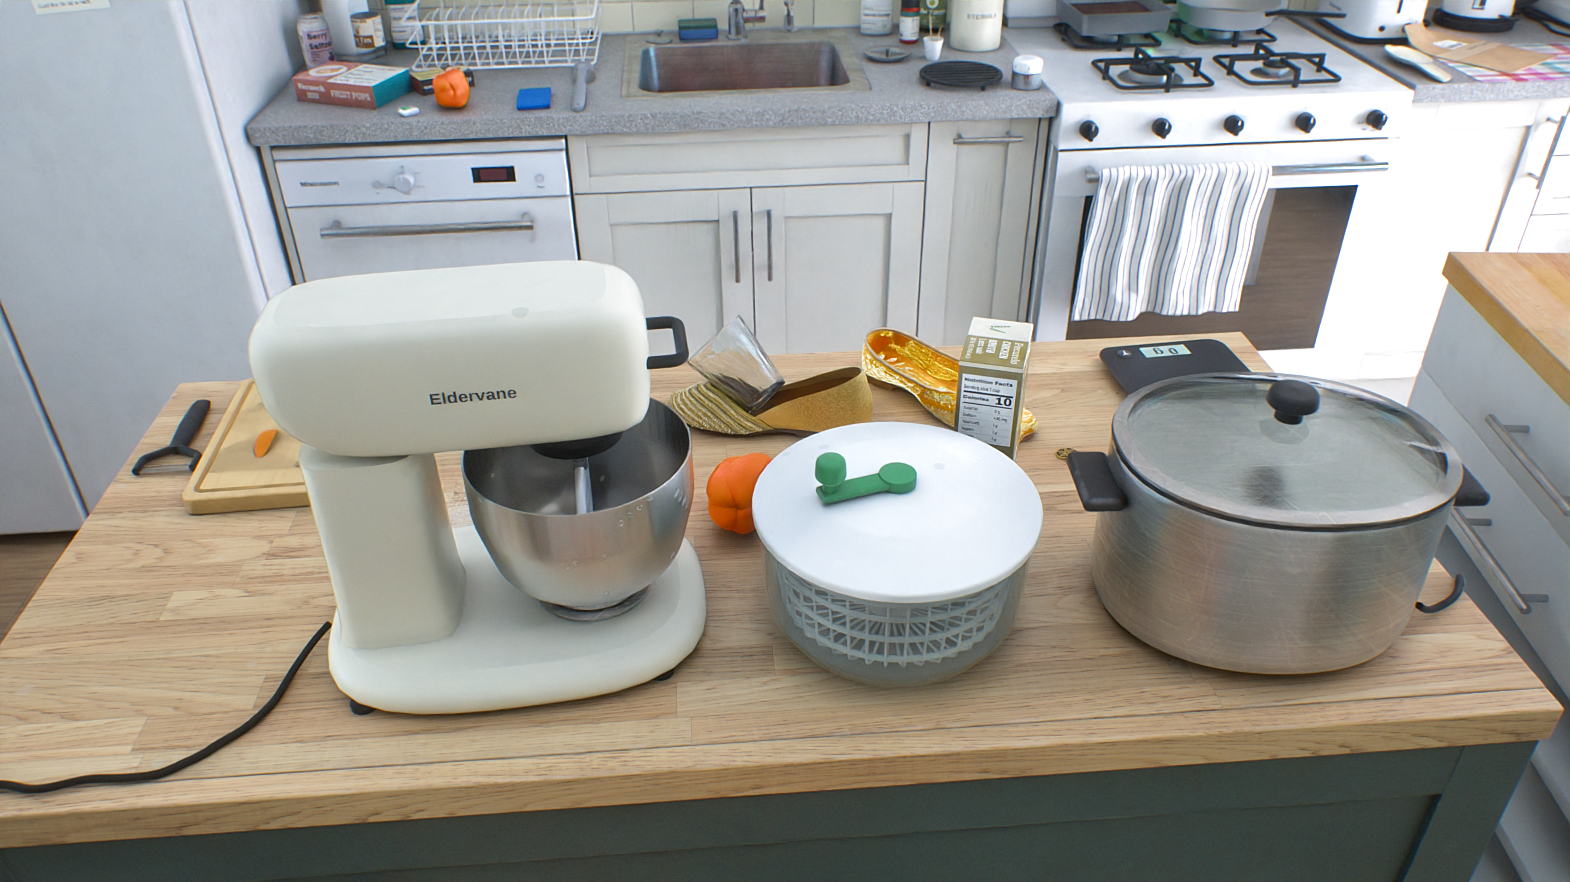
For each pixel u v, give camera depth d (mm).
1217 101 2451
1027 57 2473
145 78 2128
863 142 2508
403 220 2502
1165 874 1117
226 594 1152
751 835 1026
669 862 1050
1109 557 1070
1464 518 1639
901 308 2725
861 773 982
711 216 2564
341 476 942
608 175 2502
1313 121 2468
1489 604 1807
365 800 954
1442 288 2818
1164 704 1016
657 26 2906
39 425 2499
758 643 1085
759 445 1362
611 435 983
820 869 1072
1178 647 1034
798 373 1500
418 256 2549
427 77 2494
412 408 908
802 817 1018
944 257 2662
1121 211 2496
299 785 953
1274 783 1043
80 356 2419
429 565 1008
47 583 1169
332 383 888
